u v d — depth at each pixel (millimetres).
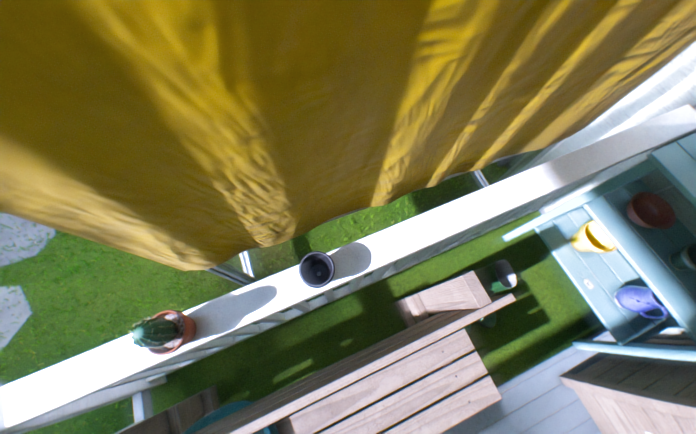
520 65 487
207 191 480
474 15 352
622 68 662
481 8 346
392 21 330
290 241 1636
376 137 545
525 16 398
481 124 635
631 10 469
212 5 235
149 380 1226
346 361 845
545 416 1331
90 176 347
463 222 785
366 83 403
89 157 327
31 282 1520
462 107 553
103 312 1467
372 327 1465
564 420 1327
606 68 648
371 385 989
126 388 1111
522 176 846
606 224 1091
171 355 645
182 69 276
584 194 1111
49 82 249
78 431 1274
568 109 775
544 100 647
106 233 482
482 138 745
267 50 288
